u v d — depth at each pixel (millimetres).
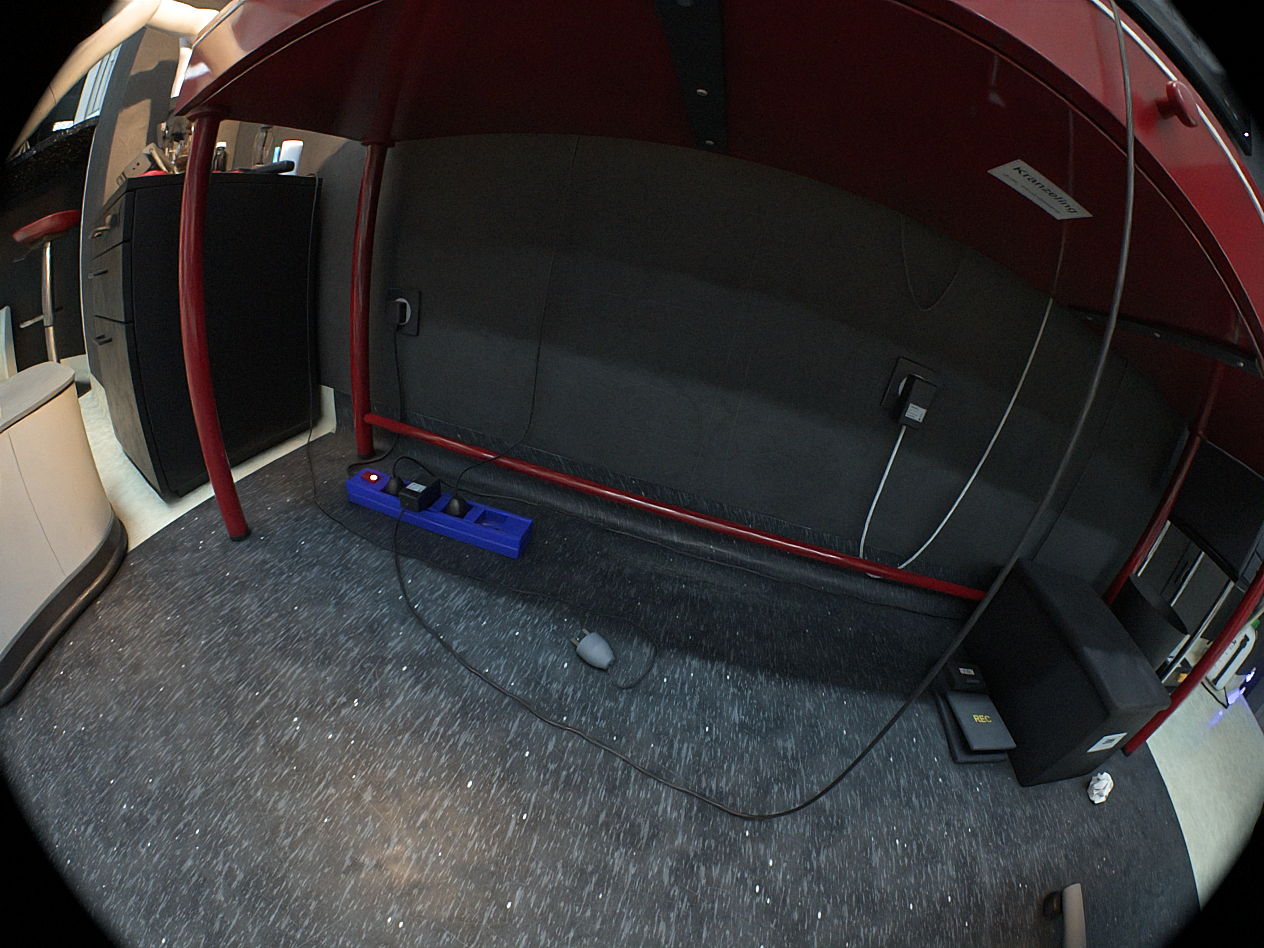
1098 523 514
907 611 659
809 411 582
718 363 581
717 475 658
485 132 447
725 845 284
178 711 198
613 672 455
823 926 200
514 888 216
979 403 508
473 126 418
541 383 650
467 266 585
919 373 511
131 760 114
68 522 165
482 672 410
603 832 283
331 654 359
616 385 627
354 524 555
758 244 496
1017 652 442
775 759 379
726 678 477
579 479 644
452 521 575
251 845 144
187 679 234
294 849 166
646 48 202
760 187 460
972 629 573
